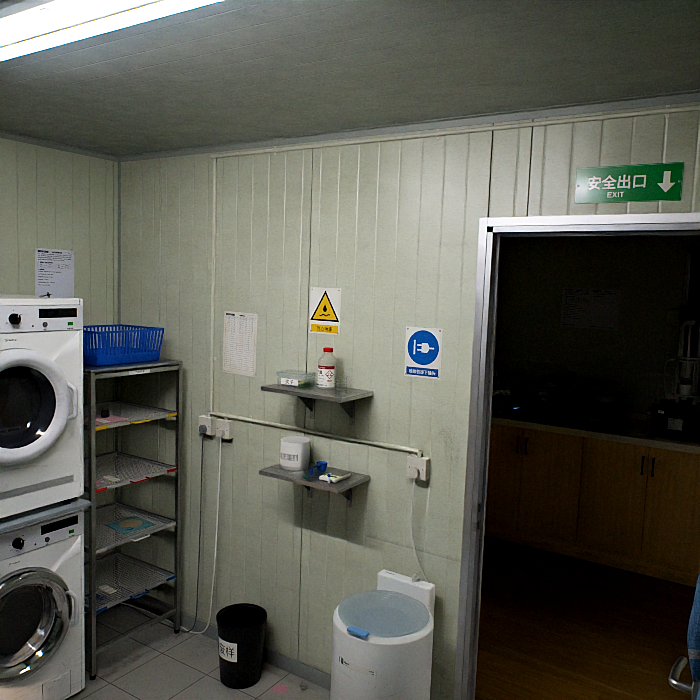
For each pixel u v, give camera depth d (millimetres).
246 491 3186
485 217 2446
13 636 2862
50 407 2663
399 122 2568
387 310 2697
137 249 3498
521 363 5356
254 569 3189
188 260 3297
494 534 4880
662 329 4774
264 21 1618
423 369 2623
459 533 2586
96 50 1871
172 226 3343
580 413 4594
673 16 1503
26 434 2626
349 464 2849
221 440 3253
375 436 2768
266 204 3005
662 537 4254
